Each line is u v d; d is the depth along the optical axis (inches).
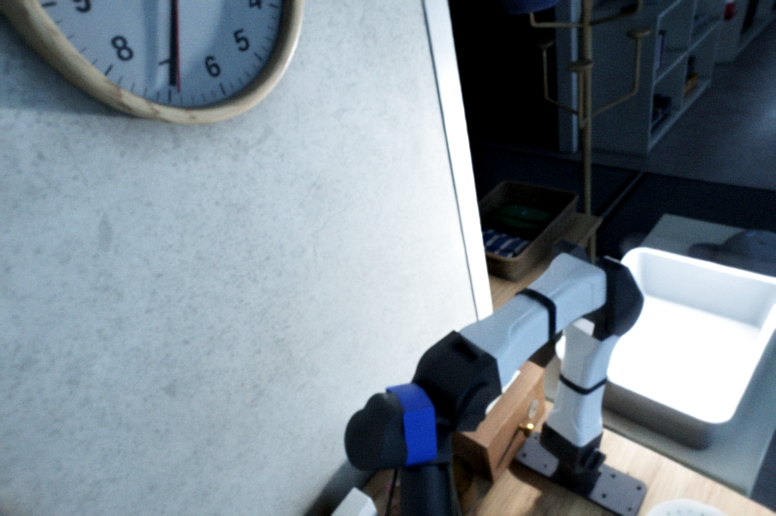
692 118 142.63
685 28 129.82
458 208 36.73
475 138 162.87
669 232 58.90
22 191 17.80
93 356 21.02
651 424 40.08
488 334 22.08
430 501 20.51
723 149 127.16
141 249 21.23
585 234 72.99
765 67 156.77
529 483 35.05
